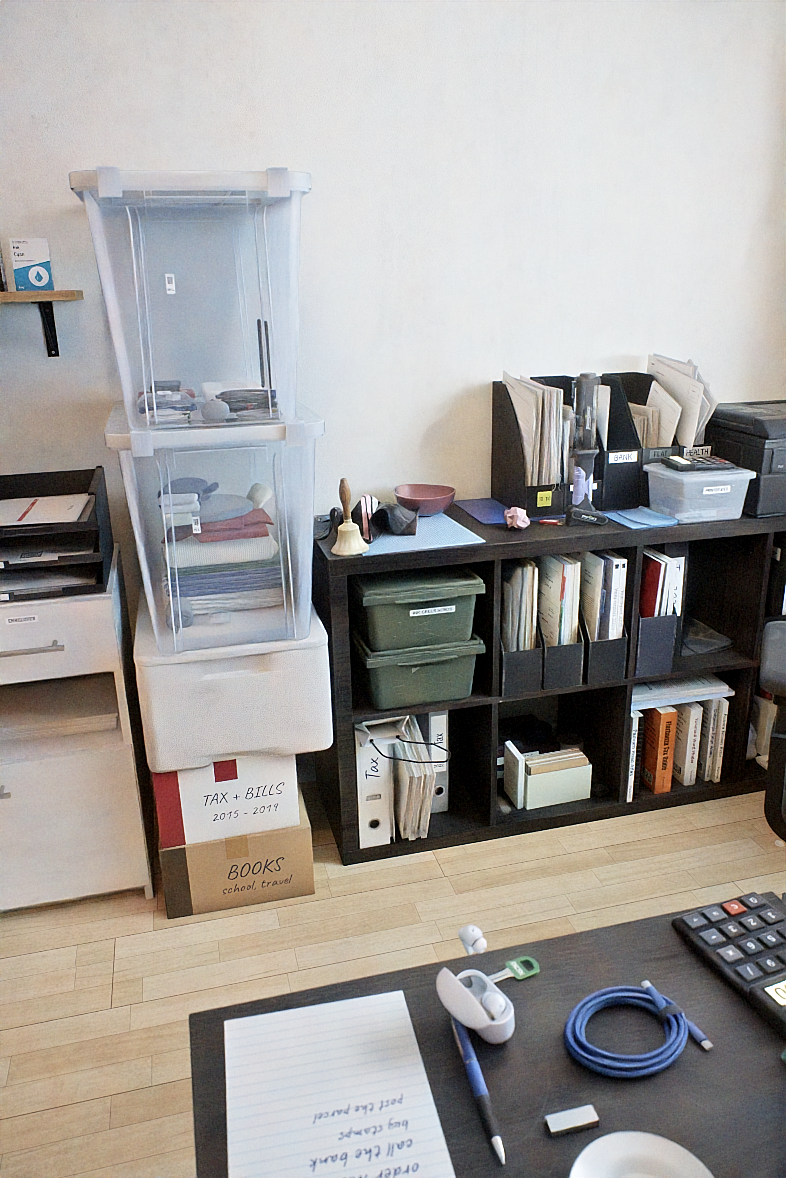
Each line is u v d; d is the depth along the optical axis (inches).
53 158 72.73
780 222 90.89
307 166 77.84
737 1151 23.73
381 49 76.38
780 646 48.75
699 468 80.85
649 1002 28.76
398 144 79.18
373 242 81.30
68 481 78.66
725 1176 23.07
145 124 73.65
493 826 85.64
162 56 72.41
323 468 86.83
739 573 88.18
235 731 71.07
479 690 82.53
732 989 29.20
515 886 79.31
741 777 91.99
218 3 72.23
